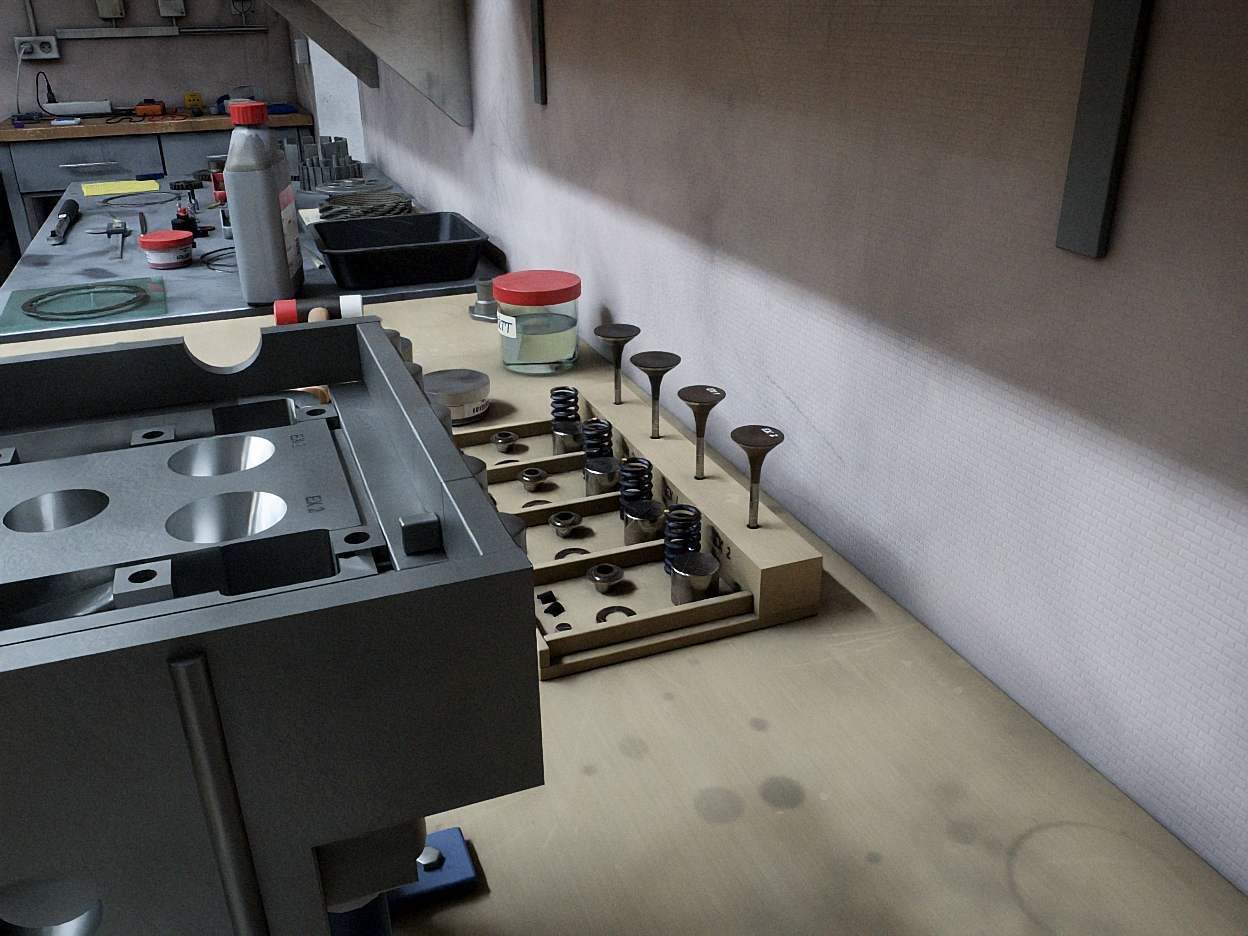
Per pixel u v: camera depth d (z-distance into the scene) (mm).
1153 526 424
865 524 633
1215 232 375
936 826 443
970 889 411
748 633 580
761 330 718
